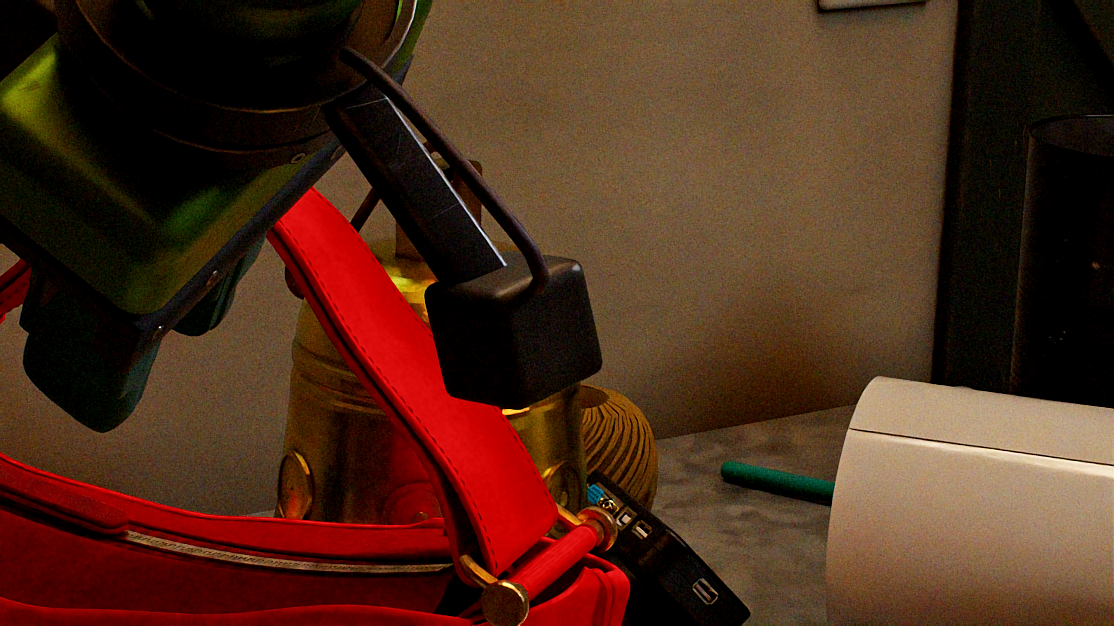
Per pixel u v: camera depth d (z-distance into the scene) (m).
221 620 0.826
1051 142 1.434
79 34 0.539
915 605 1.213
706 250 1.571
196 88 0.533
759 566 1.379
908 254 1.653
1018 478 1.199
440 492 0.804
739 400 1.612
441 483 0.805
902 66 1.615
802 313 1.621
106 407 0.659
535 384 0.541
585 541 0.837
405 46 0.603
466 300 0.540
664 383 1.579
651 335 1.566
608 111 1.512
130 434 1.404
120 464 1.405
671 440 1.557
